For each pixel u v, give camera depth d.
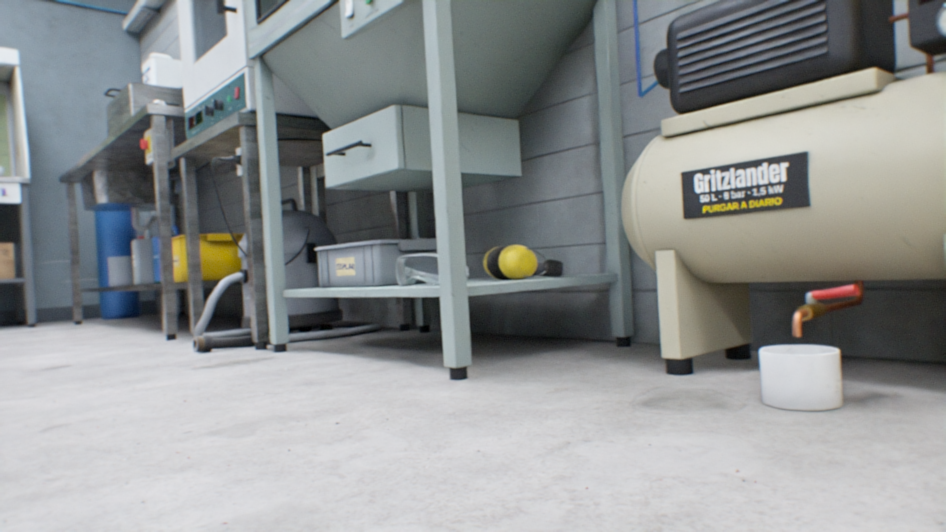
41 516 0.653
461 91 1.591
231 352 1.997
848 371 1.145
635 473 0.670
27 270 3.990
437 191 1.280
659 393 1.047
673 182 1.158
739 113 1.119
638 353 1.488
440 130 1.264
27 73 4.573
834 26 0.997
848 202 0.943
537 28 1.574
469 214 2.140
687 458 0.710
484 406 1.025
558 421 0.902
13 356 2.292
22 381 1.640
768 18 1.070
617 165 1.600
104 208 3.943
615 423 0.874
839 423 0.817
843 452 0.703
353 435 0.892
